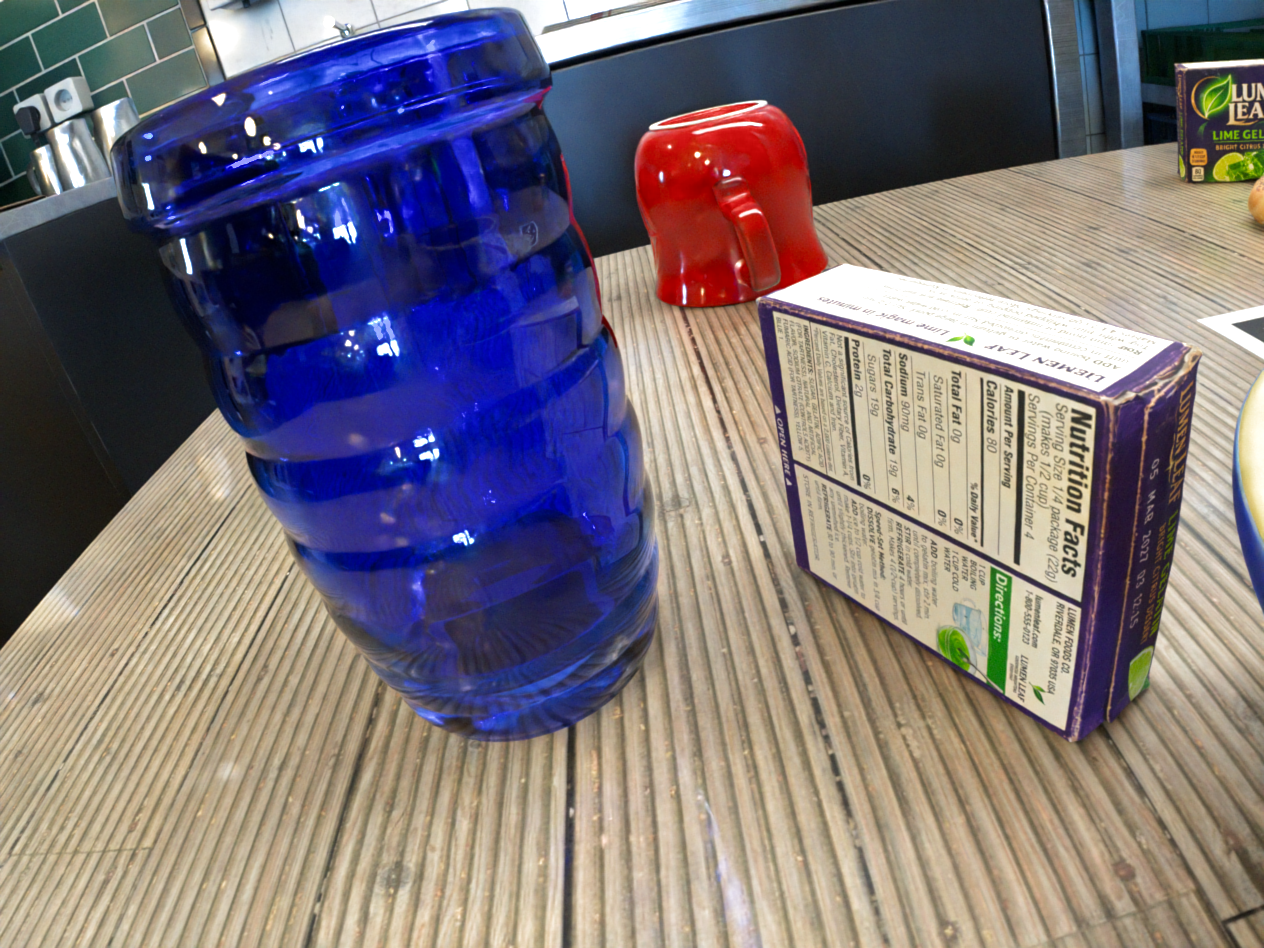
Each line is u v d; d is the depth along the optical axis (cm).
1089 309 29.1
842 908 12.0
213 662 22.9
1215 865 10.3
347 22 115.8
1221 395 21.5
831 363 15.2
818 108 70.2
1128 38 66.0
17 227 75.0
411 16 116.1
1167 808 11.5
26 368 82.6
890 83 69.0
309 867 15.3
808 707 16.1
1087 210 40.3
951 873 11.9
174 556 30.2
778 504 22.9
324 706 19.9
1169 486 11.1
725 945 12.0
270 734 19.3
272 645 22.9
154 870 15.8
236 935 14.0
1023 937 10.6
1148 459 10.4
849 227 47.0
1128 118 70.1
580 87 68.6
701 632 19.0
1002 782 13.2
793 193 37.6
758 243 33.9
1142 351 10.8
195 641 24.2
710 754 15.7
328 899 14.4
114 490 91.1
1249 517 7.9
